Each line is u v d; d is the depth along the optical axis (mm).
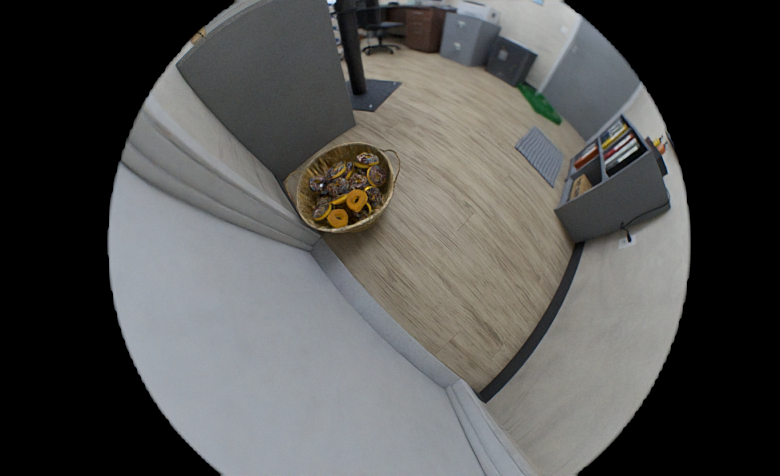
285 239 487
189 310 77
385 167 610
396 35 1507
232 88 207
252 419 56
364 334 503
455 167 787
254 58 174
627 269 235
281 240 473
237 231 273
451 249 696
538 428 173
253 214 321
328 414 141
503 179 780
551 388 276
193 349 55
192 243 126
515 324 618
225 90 189
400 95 943
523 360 507
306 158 792
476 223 722
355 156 639
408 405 291
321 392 172
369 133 840
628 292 192
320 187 579
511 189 768
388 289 660
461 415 351
